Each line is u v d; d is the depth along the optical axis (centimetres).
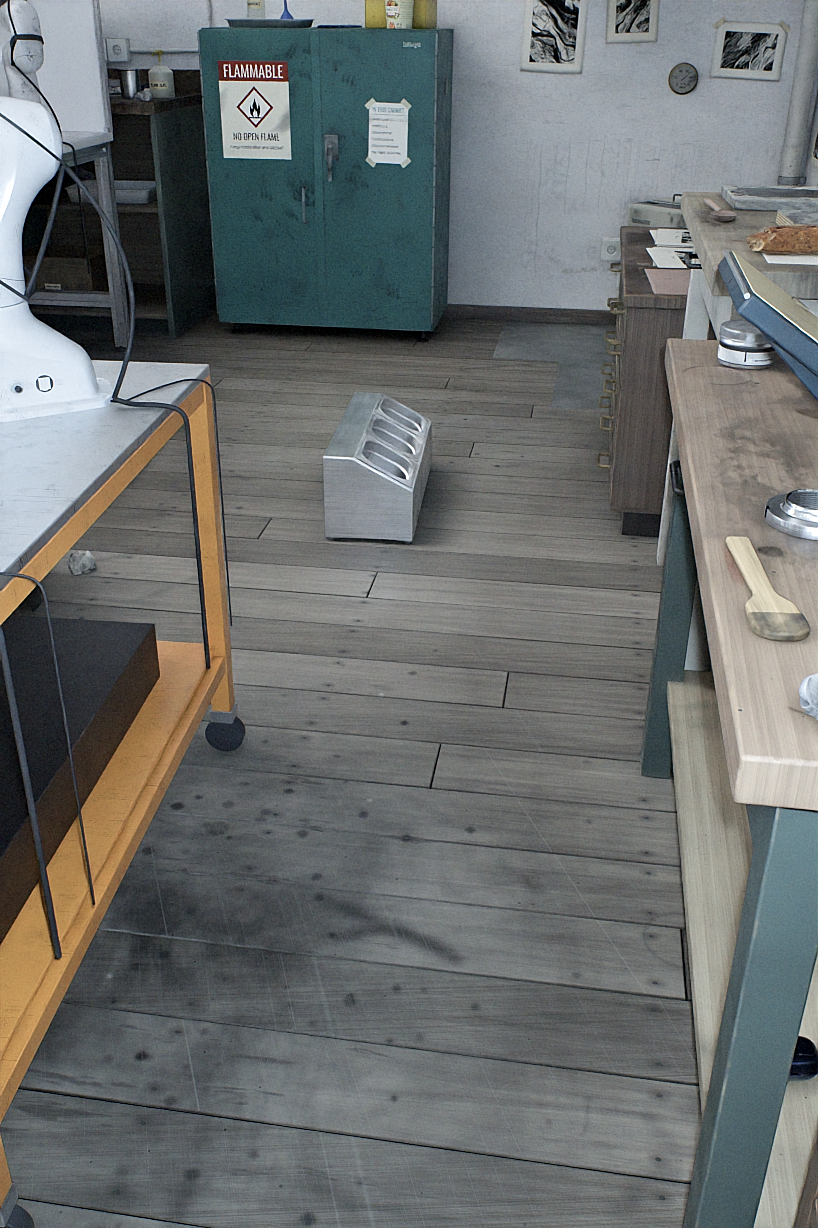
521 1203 129.5
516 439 363.9
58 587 268.0
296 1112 140.0
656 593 267.1
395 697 225.6
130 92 438.2
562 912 171.6
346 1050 148.5
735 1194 98.5
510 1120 139.2
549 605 261.3
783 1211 107.2
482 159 478.8
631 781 201.2
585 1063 146.9
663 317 267.9
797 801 76.3
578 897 174.6
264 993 157.1
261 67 427.4
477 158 478.9
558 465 343.0
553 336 481.3
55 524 122.6
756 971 86.8
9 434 147.4
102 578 272.4
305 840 186.3
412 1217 127.9
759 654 87.4
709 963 135.2
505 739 212.7
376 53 419.1
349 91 426.5
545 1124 138.7
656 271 290.4
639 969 161.4
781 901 83.4
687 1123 139.0
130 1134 137.2
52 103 420.7
